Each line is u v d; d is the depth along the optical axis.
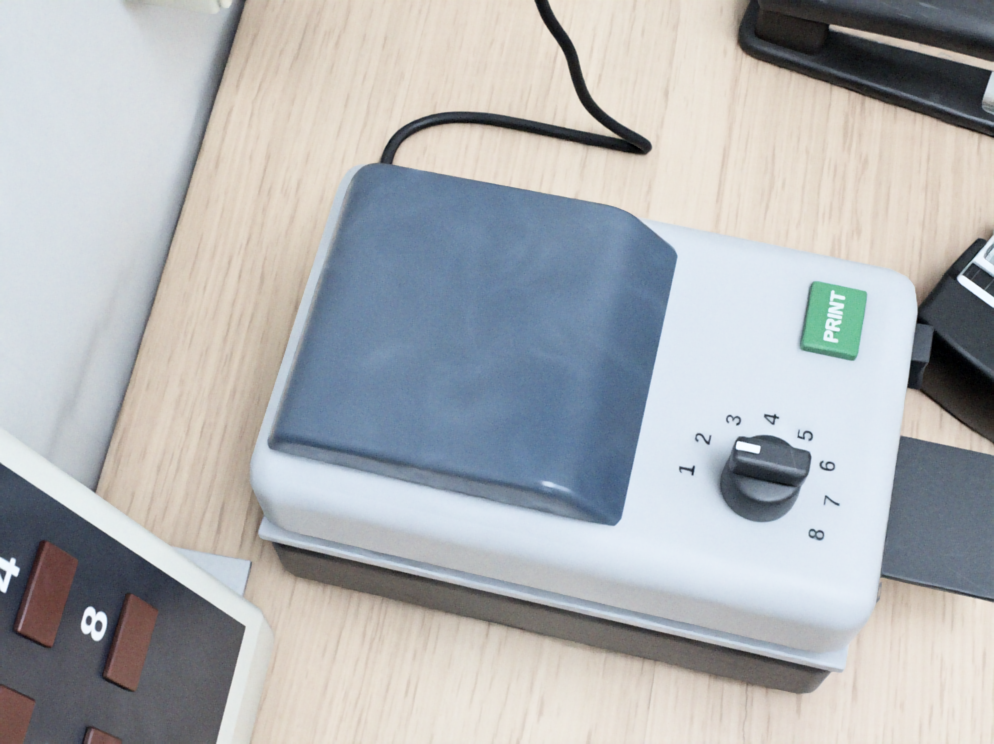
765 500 0.446
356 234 0.481
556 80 0.651
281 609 0.558
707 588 0.457
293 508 0.475
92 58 0.527
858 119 0.642
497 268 0.473
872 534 0.460
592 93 0.648
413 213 0.483
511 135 0.640
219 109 0.646
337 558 0.519
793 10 0.620
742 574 0.455
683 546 0.457
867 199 0.626
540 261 0.474
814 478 0.465
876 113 0.643
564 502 0.448
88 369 0.574
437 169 0.633
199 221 0.624
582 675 0.548
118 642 0.445
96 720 0.439
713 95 0.647
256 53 0.657
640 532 0.459
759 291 0.491
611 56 0.656
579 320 0.465
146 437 0.586
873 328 0.485
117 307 0.594
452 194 0.485
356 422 0.455
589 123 0.642
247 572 0.561
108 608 0.444
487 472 0.447
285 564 0.543
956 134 0.639
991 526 0.517
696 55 0.656
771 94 0.647
